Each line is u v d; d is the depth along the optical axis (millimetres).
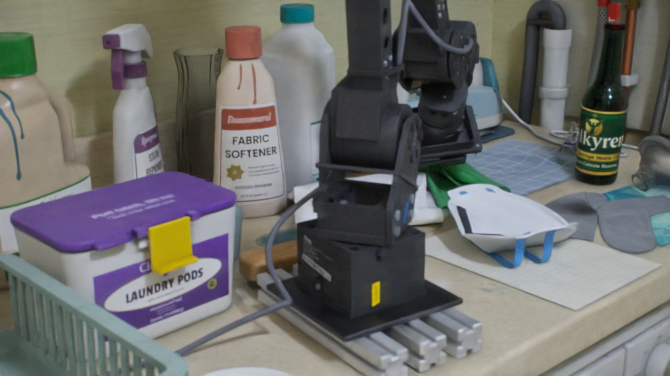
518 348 876
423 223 1169
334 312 868
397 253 865
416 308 875
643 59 1525
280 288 875
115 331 699
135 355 695
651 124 1497
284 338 896
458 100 1112
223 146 1181
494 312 946
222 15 1336
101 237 814
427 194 1246
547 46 1597
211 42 1334
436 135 1167
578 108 1639
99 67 1224
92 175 1234
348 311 854
